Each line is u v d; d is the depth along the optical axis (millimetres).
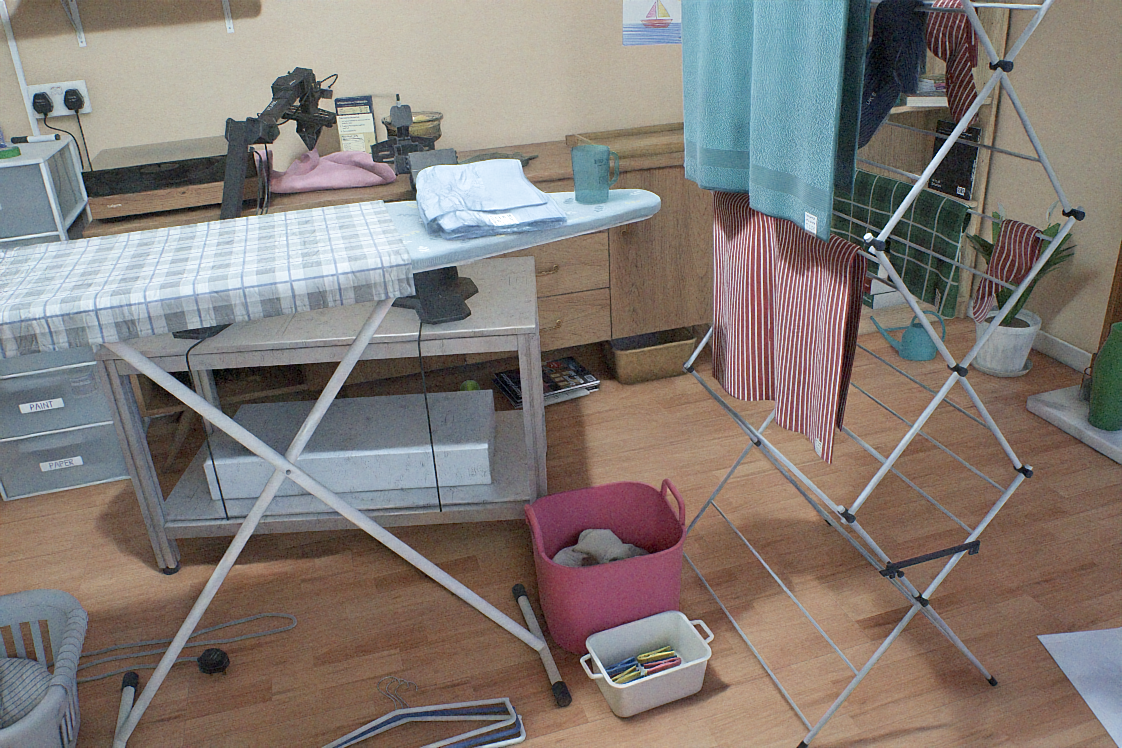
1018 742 1496
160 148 2529
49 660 1814
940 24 1221
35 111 2365
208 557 2123
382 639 1831
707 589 1921
